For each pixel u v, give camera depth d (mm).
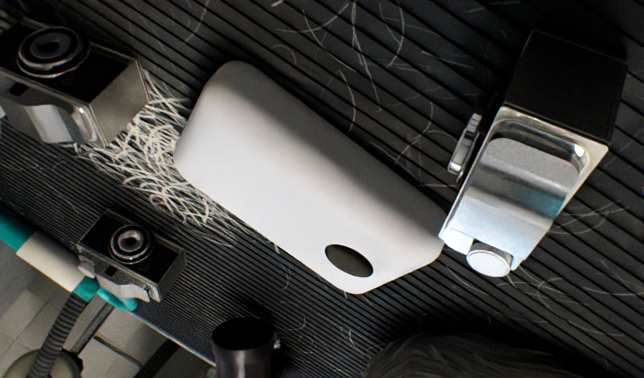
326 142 184
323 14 158
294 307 329
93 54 212
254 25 173
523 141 116
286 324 358
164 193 291
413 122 175
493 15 135
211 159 198
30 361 1386
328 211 189
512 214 126
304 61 175
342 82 174
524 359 232
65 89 201
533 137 117
